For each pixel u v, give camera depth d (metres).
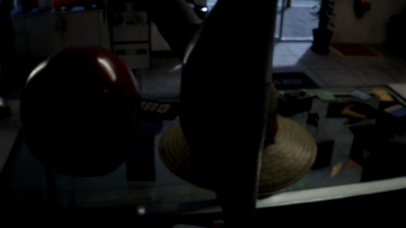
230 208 0.407
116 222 0.741
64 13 3.975
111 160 0.814
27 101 0.715
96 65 0.743
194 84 0.376
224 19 0.366
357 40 5.138
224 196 0.405
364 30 5.085
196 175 0.843
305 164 0.888
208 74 0.365
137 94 0.831
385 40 5.206
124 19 2.458
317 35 4.637
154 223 0.757
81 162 0.743
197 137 0.388
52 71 0.715
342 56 4.661
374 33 5.129
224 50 0.359
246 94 0.369
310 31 5.602
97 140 0.732
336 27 5.003
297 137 0.963
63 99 0.694
